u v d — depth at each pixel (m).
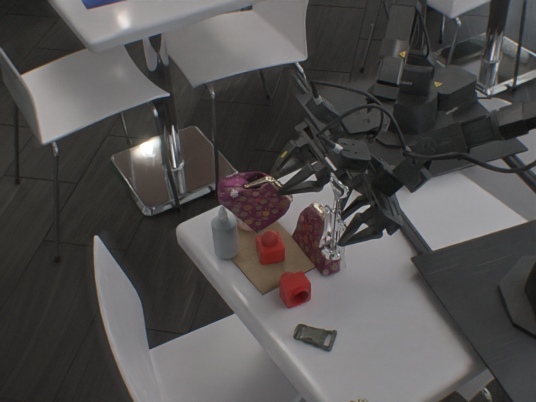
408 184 1.112
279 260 1.371
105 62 2.556
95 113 2.327
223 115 3.092
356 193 1.525
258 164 2.839
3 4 3.929
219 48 2.607
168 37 2.665
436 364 1.203
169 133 2.677
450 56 2.833
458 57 3.318
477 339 1.204
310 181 1.257
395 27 1.289
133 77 2.482
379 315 1.283
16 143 2.695
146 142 2.923
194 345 1.649
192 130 2.972
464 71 1.708
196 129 2.976
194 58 2.561
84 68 2.532
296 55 2.586
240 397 1.543
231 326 1.671
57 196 2.349
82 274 2.438
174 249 2.510
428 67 1.563
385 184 1.136
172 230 2.581
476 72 3.220
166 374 1.605
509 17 3.634
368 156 1.097
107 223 2.619
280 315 1.290
